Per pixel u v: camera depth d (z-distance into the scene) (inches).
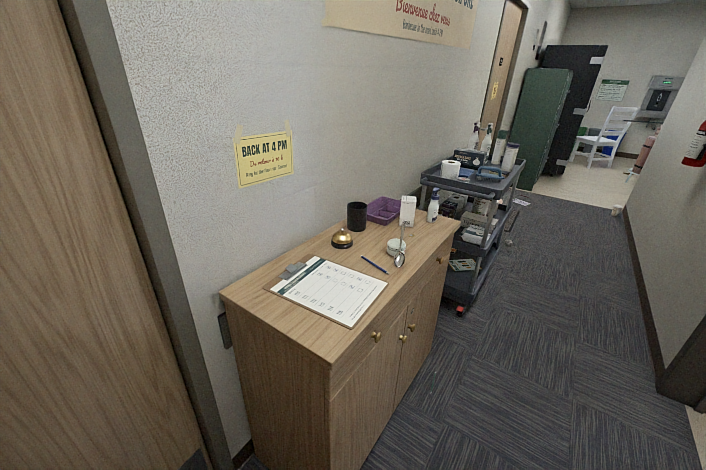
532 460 52.77
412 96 63.18
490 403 61.56
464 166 84.00
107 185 25.88
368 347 35.90
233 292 35.60
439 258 50.15
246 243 38.04
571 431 57.28
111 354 30.08
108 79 22.37
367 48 46.66
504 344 74.99
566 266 106.31
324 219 50.11
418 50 59.74
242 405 46.44
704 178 77.89
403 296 41.35
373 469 50.78
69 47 21.72
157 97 25.68
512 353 72.67
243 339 37.45
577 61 170.50
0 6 18.79
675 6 208.68
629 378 67.76
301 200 44.16
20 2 19.38
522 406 61.24
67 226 24.47
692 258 70.28
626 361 71.78
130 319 30.62
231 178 33.69
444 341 75.16
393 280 38.65
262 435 46.25
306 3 35.22
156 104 25.76
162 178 27.82
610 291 94.85
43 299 24.54
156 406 35.95
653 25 217.20
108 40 21.76
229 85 30.49
